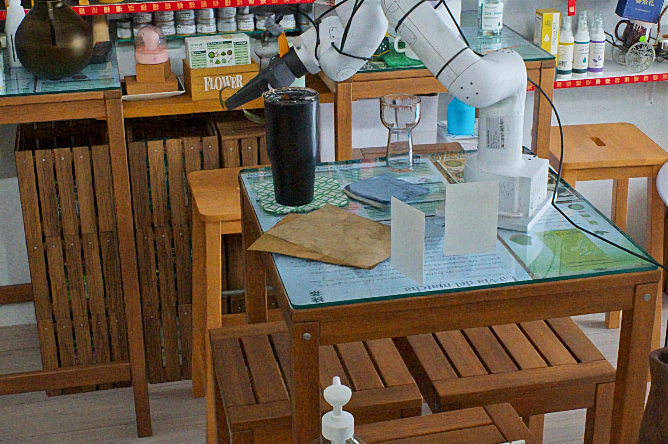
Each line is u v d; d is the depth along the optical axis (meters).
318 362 1.754
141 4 3.080
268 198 2.102
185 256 3.361
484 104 1.865
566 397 2.135
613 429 1.970
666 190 2.979
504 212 1.983
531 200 1.972
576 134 3.414
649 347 1.883
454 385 2.094
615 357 3.628
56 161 3.162
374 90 2.968
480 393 2.081
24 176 3.158
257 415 2.008
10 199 3.522
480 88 1.846
